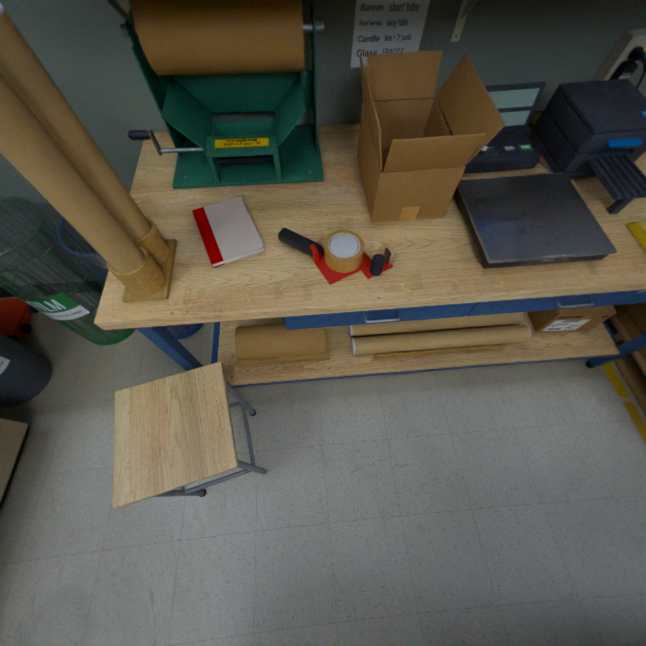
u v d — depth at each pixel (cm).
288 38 76.7
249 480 140.4
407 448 146.7
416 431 150.2
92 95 99.5
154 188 96.6
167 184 97.4
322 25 80.2
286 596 122.4
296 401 156.5
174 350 101.9
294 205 93.7
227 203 91.5
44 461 144.2
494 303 92.2
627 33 97.5
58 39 87.9
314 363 144.7
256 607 121.0
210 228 87.0
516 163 97.7
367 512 135.0
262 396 157.7
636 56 97.5
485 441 148.4
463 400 157.2
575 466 143.9
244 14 74.0
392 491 138.6
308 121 111.0
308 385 160.3
